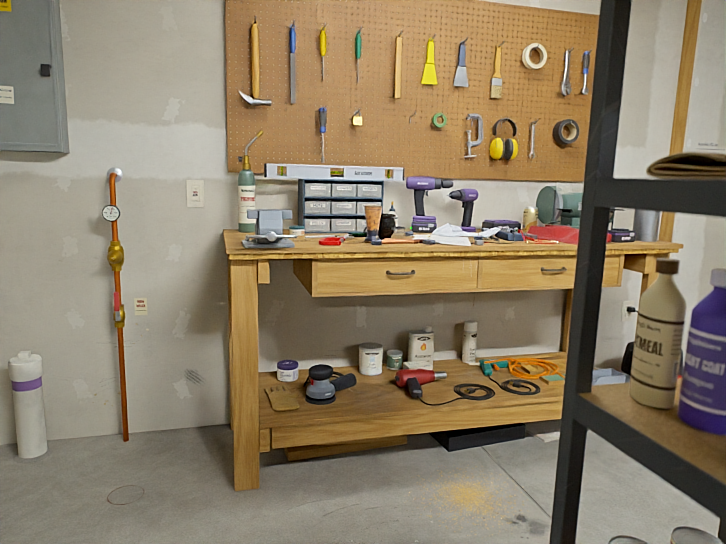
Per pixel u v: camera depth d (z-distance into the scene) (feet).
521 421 7.435
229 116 7.431
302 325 8.310
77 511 6.075
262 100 7.381
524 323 9.334
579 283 2.730
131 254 7.494
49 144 6.718
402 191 8.351
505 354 9.344
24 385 6.914
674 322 2.535
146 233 7.497
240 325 6.195
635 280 9.783
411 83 8.006
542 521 6.115
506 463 7.341
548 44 8.461
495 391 7.587
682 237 9.466
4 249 7.080
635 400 2.720
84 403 7.677
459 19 8.026
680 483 2.156
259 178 7.762
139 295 7.616
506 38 8.266
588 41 8.628
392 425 6.928
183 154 7.443
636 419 2.502
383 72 7.871
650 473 7.185
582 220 2.697
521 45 8.348
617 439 2.492
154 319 7.725
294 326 8.280
